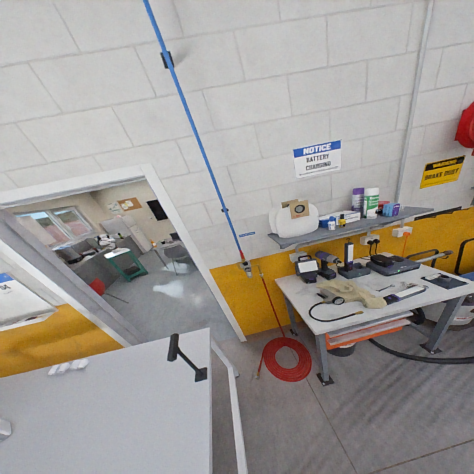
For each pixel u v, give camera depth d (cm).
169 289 292.7
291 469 89.4
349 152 96.7
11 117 68.4
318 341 95.3
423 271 108.7
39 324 118.9
